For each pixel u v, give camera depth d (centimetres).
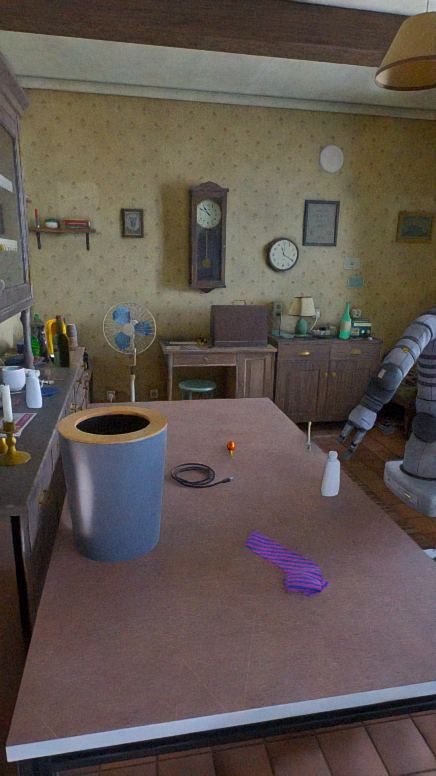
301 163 389.0
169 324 403.4
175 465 163.1
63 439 104.8
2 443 134.0
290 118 378.6
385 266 425.3
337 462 141.4
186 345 382.6
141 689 78.6
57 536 120.7
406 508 291.4
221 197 372.1
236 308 374.4
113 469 102.9
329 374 402.4
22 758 70.0
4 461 127.1
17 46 289.6
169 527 125.7
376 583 105.5
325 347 395.4
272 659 85.0
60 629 90.8
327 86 346.7
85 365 300.6
